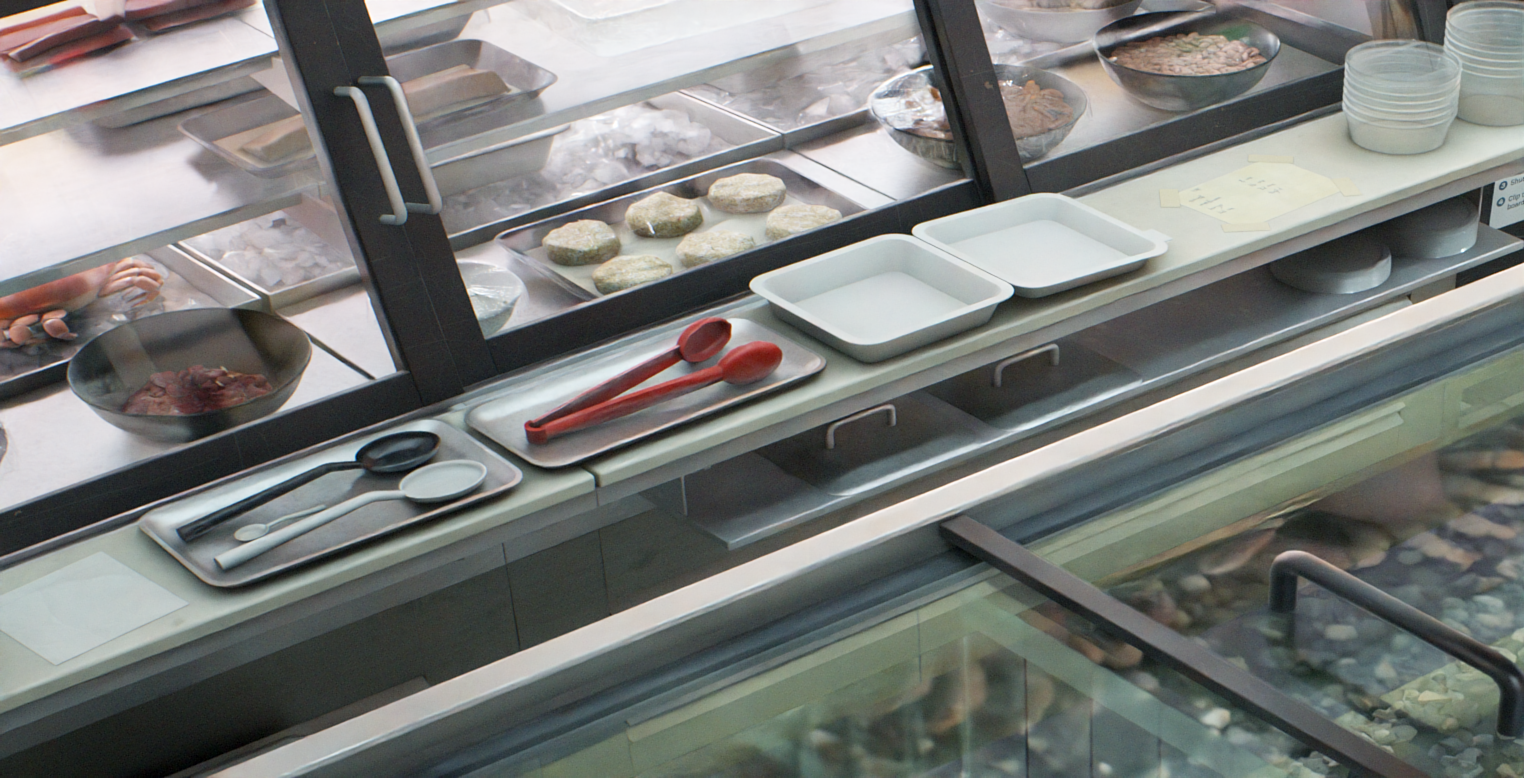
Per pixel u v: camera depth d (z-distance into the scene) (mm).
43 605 2403
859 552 1384
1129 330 3167
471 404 2733
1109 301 2960
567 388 2729
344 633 2753
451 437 2641
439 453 2630
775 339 2812
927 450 2938
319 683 2764
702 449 2693
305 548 2492
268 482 2565
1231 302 3230
